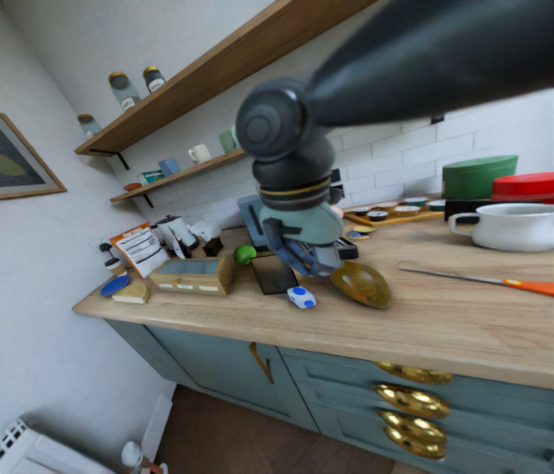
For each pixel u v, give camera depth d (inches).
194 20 21.11
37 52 29.87
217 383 23.24
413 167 20.99
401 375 9.33
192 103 24.00
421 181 21.39
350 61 2.49
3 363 16.00
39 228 22.02
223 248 25.17
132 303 18.50
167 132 29.34
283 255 8.93
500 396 8.94
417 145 19.92
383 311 9.59
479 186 16.47
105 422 21.34
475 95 2.11
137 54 24.98
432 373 8.80
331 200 7.40
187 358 22.24
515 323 7.41
